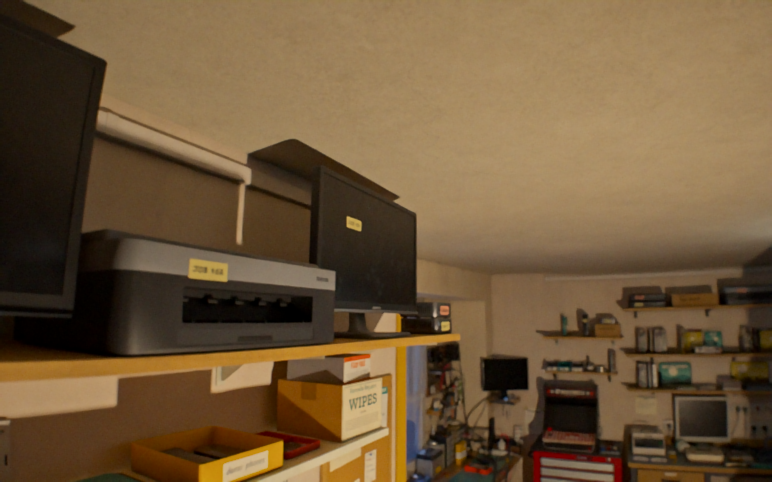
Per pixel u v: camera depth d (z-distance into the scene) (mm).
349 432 1023
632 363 3787
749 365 3365
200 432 890
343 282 1004
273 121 934
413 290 1339
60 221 499
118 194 814
